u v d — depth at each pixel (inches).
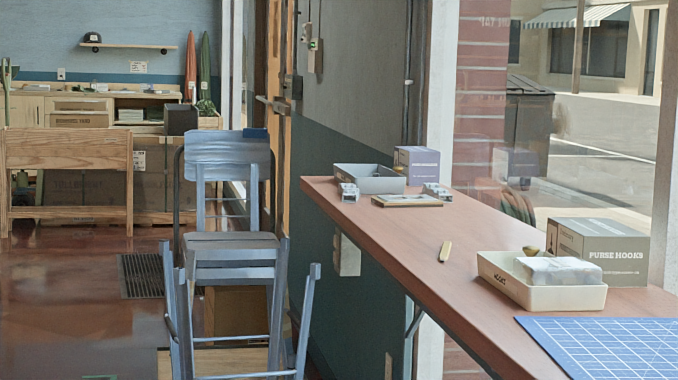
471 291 54.85
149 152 301.16
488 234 72.08
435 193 87.01
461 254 64.72
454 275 58.62
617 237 56.41
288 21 235.13
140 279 234.20
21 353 177.47
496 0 109.78
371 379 132.86
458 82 110.31
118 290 223.82
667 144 58.85
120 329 193.71
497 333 46.84
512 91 388.85
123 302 213.70
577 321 48.91
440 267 60.66
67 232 289.12
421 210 81.93
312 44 173.42
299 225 194.32
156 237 285.52
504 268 59.15
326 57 165.94
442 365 112.68
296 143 198.31
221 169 159.92
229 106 396.09
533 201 376.16
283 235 238.53
